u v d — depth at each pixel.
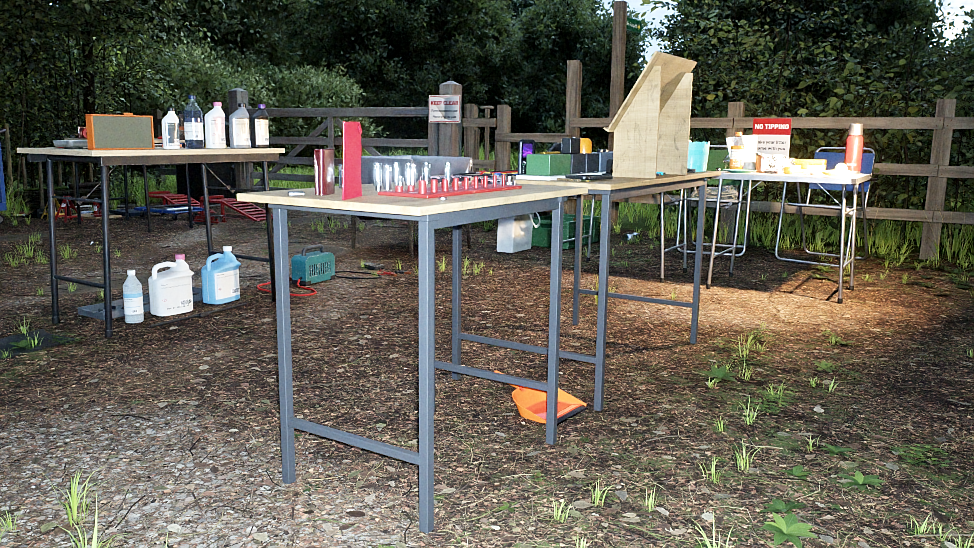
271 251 4.103
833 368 3.050
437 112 8.046
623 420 2.483
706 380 2.896
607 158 2.943
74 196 9.018
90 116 3.238
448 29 23.713
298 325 3.649
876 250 6.323
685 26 20.704
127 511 1.851
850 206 6.087
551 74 24.522
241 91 9.742
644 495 1.893
